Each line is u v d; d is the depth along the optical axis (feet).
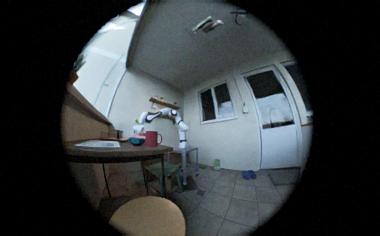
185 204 1.479
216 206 1.248
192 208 1.300
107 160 0.499
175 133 6.515
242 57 3.029
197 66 4.666
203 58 3.875
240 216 0.635
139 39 1.980
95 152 0.350
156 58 3.667
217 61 3.966
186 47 3.066
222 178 2.837
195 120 6.456
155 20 1.197
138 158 0.846
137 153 0.749
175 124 6.679
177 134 6.683
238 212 0.782
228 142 4.126
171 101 6.678
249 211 0.649
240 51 2.638
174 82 6.609
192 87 7.333
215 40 2.399
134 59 3.230
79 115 0.502
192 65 4.584
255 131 2.976
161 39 2.360
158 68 4.628
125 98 3.511
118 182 1.779
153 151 0.936
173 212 0.498
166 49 3.100
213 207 1.234
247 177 2.181
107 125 2.423
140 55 3.085
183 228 0.277
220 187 2.176
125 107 3.508
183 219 0.398
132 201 0.513
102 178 1.205
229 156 3.890
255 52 2.207
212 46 2.844
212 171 3.812
